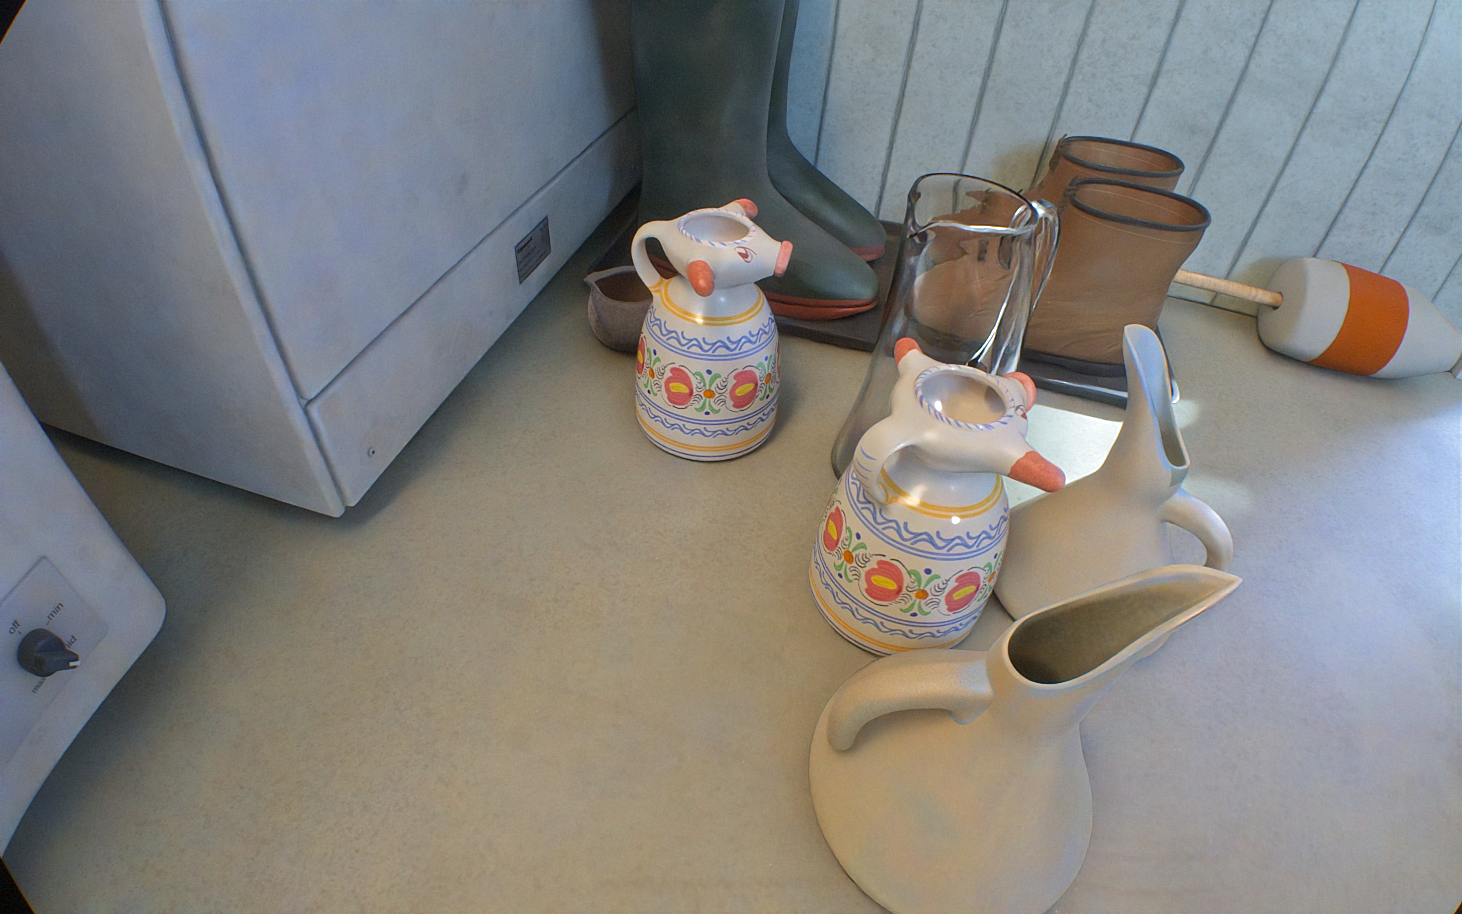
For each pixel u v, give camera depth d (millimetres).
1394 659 552
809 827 437
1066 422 743
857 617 507
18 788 341
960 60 837
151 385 487
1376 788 467
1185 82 784
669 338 590
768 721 485
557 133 726
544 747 460
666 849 421
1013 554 557
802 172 882
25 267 437
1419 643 565
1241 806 458
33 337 491
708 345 583
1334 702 520
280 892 378
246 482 539
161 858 379
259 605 512
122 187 365
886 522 461
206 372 458
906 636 499
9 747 333
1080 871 425
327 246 451
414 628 513
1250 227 870
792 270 793
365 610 519
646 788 447
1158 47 768
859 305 826
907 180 951
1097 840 440
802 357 787
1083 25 776
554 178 756
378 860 399
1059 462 697
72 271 425
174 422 511
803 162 893
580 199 825
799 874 416
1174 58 771
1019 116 862
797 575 575
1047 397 771
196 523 559
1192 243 670
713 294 581
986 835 363
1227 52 750
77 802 391
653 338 603
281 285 420
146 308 430
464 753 451
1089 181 730
